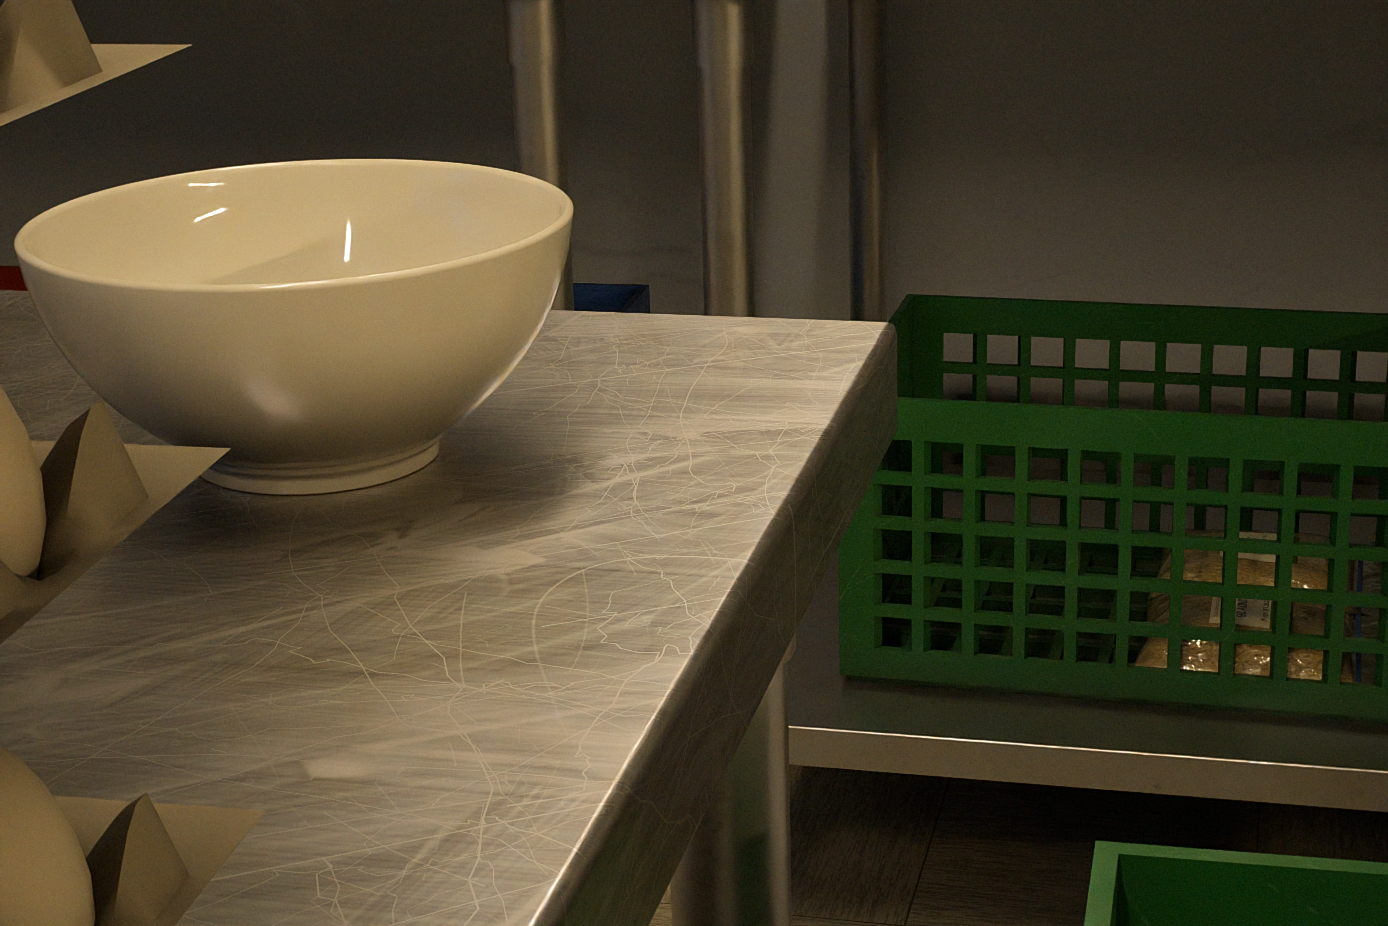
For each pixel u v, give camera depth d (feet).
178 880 1.291
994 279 8.593
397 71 8.863
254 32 8.945
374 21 8.822
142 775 1.614
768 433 2.259
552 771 1.602
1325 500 6.350
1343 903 2.293
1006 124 8.404
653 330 2.602
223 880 1.474
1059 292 8.553
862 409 2.409
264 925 1.421
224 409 2.010
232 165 9.139
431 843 1.511
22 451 1.138
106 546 1.166
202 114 9.100
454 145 8.905
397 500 2.113
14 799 1.184
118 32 9.072
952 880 7.392
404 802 1.565
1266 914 2.314
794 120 8.575
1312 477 8.556
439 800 1.567
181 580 1.948
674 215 8.794
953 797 7.913
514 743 1.644
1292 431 6.313
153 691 1.743
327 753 1.637
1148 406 8.611
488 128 8.853
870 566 6.746
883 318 8.459
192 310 1.948
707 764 1.800
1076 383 8.646
